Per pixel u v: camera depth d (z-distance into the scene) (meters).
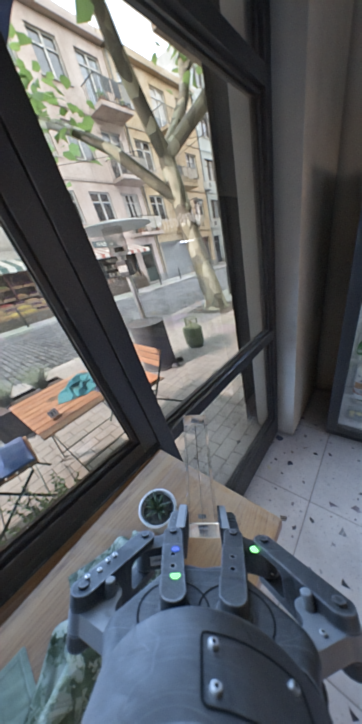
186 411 0.709
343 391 1.288
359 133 1.102
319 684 0.074
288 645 0.083
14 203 0.295
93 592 0.108
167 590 0.100
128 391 0.501
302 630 0.088
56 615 0.346
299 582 0.109
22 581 0.394
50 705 0.255
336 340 1.721
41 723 0.245
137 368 0.506
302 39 0.649
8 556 0.378
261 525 0.405
